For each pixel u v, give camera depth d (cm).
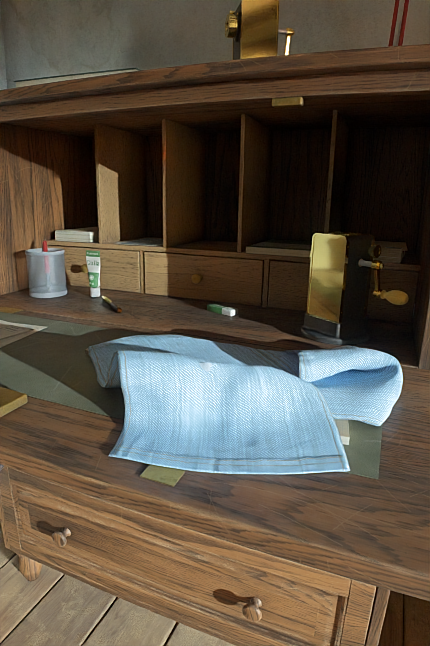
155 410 40.3
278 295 84.3
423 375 53.6
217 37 97.0
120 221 103.2
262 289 85.9
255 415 39.7
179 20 99.3
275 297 84.7
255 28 70.4
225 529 29.3
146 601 88.9
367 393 44.1
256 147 86.6
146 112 78.3
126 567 88.7
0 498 100.3
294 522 28.8
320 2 87.1
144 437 38.4
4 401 42.8
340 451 36.0
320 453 35.8
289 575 72.6
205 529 30.0
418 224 89.6
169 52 102.2
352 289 64.5
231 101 57.5
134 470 34.2
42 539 98.7
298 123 86.8
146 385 38.9
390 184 89.8
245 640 80.8
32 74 118.6
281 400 40.7
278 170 98.0
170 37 101.2
